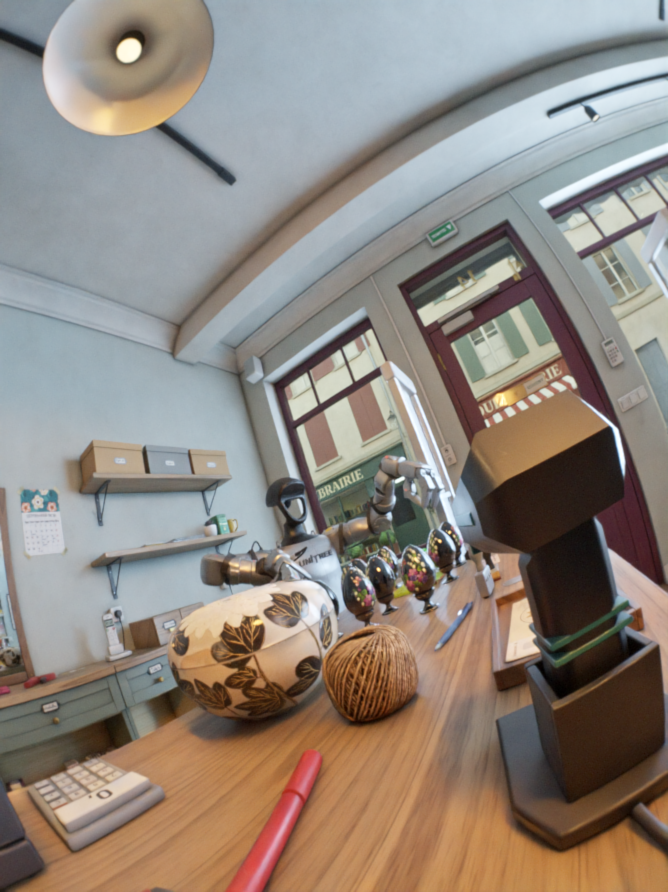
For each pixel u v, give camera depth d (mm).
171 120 1108
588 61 924
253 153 1453
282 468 2883
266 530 2708
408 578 540
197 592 1932
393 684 256
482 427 2135
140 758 275
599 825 62
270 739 282
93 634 1296
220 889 98
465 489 123
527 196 1902
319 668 333
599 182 1688
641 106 1165
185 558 1959
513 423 117
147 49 427
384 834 124
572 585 104
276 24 838
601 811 65
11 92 546
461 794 133
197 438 2435
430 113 1448
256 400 3063
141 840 138
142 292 2010
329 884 97
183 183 1455
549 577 109
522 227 1939
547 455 99
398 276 2421
